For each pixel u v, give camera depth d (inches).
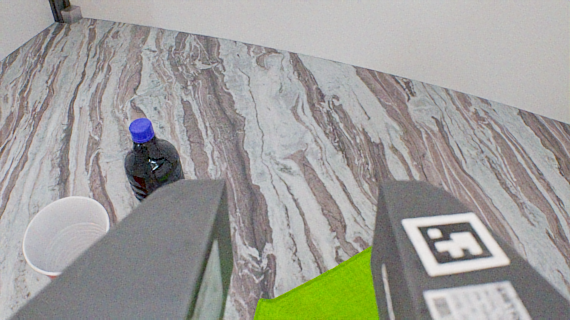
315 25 30.04
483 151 23.90
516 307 2.33
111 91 30.01
